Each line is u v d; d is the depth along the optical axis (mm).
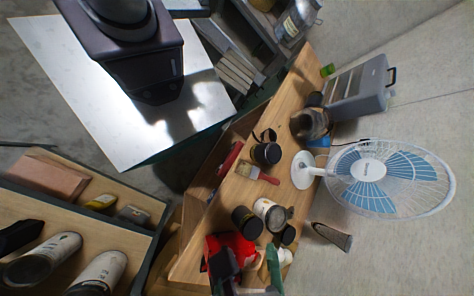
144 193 880
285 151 516
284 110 517
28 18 255
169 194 1050
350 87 480
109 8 157
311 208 606
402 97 529
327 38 950
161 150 412
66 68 293
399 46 685
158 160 749
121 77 252
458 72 408
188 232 508
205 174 1107
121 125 357
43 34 269
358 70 492
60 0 161
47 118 690
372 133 560
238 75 891
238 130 1169
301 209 571
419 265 278
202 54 478
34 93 659
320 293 393
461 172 300
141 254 515
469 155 302
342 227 458
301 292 434
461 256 241
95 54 185
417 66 542
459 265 237
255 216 330
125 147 362
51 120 699
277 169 493
